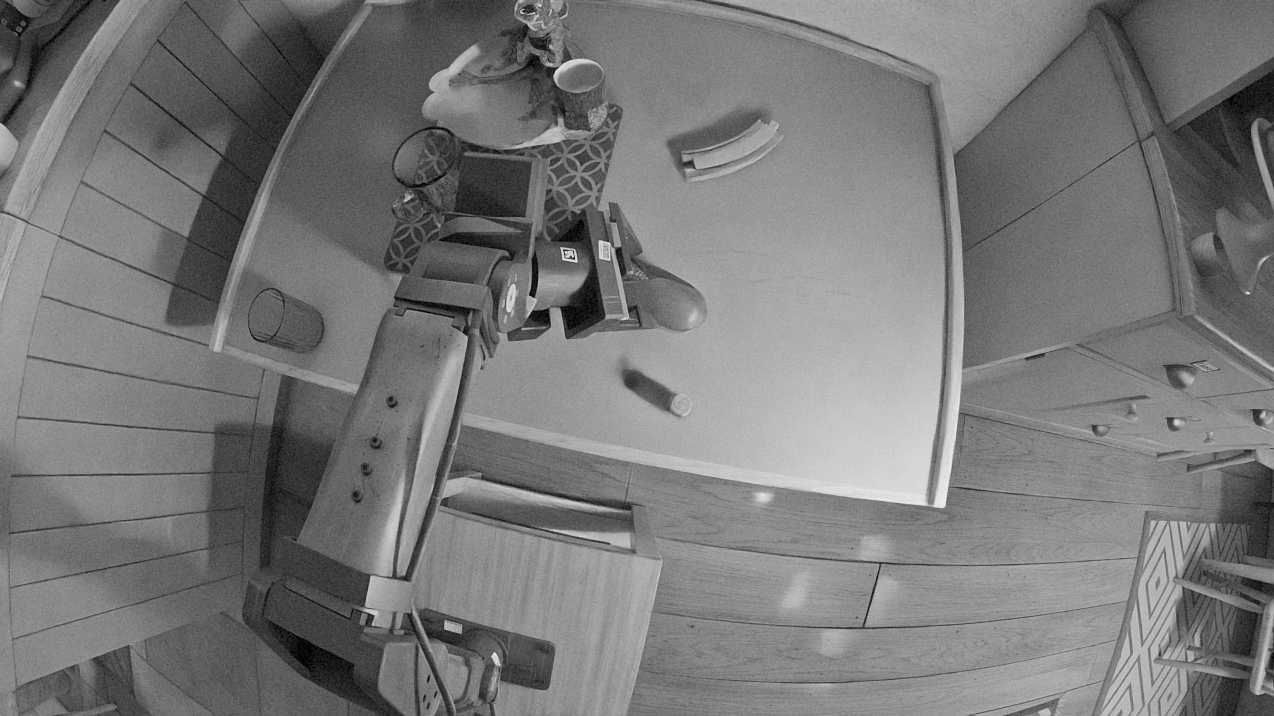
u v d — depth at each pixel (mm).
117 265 447
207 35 469
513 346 552
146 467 555
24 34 245
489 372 547
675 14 634
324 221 578
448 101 589
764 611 1028
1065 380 621
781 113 604
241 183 711
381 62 623
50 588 308
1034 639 983
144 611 502
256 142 714
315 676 201
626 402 543
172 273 583
